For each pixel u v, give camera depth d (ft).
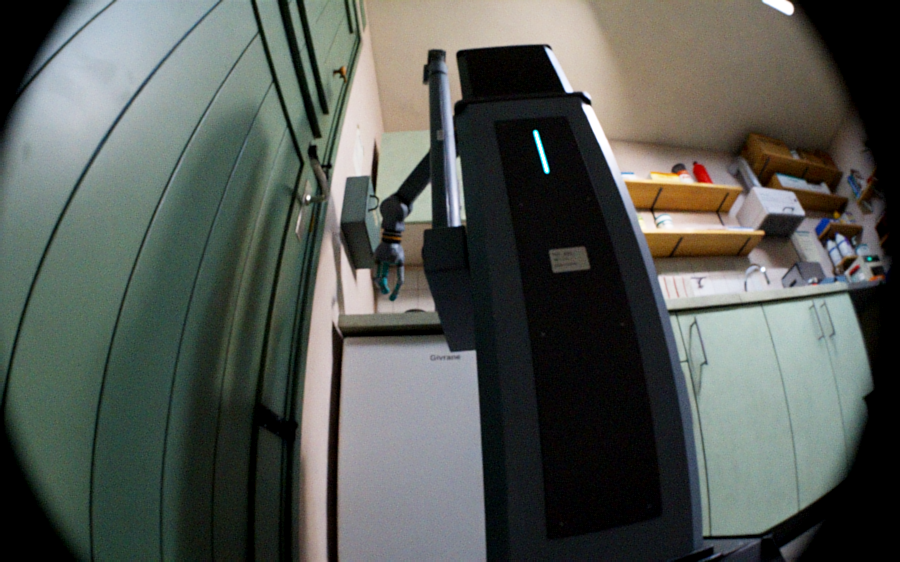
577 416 1.308
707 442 2.989
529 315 1.527
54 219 0.764
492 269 1.659
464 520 2.899
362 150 5.539
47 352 0.718
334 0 3.464
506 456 1.287
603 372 1.369
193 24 1.371
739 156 7.127
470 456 3.177
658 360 1.356
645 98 6.979
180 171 1.474
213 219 1.791
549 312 1.520
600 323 1.463
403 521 2.909
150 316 1.271
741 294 3.709
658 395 1.291
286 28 2.471
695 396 3.239
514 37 6.114
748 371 3.287
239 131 2.017
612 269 1.567
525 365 1.440
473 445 3.224
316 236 3.289
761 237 5.874
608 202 1.745
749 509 2.553
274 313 2.466
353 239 4.445
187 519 1.256
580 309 1.505
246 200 2.159
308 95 2.985
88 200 0.918
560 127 2.025
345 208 4.305
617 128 7.704
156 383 1.263
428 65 3.598
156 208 1.329
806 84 5.624
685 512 1.051
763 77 5.892
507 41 6.189
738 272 6.173
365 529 2.874
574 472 1.211
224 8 1.613
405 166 6.167
